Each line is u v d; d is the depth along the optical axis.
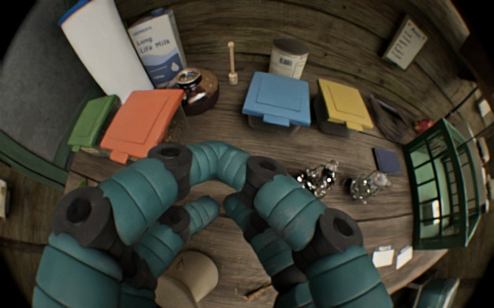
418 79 0.252
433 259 0.141
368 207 0.230
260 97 0.231
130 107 0.196
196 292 0.112
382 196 0.237
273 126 0.291
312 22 0.258
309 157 0.268
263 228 0.074
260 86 0.242
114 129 0.180
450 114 0.232
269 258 0.062
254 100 0.230
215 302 0.167
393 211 0.223
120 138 0.173
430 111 0.325
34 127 0.105
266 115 0.220
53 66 0.111
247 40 0.341
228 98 0.318
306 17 0.249
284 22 0.276
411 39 0.141
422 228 0.190
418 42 0.132
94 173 0.240
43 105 0.123
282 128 0.290
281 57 0.248
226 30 0.314
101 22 0.093
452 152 0.109
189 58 0.410
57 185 0.204
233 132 0.284
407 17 0.096
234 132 0.284
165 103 0.198
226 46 0.363
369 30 0.210
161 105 0.195
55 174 0.197
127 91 0.241
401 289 0.616
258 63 0.377
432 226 0.184
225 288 0.179
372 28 0.200
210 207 0.079
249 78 0.347
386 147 0.285
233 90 0.329
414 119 0.349
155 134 0.177
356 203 0.234
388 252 0.186
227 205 0.088
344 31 0.251
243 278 0.187
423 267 0.143
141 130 0.178
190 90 0.257
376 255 0.187
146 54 0.234
